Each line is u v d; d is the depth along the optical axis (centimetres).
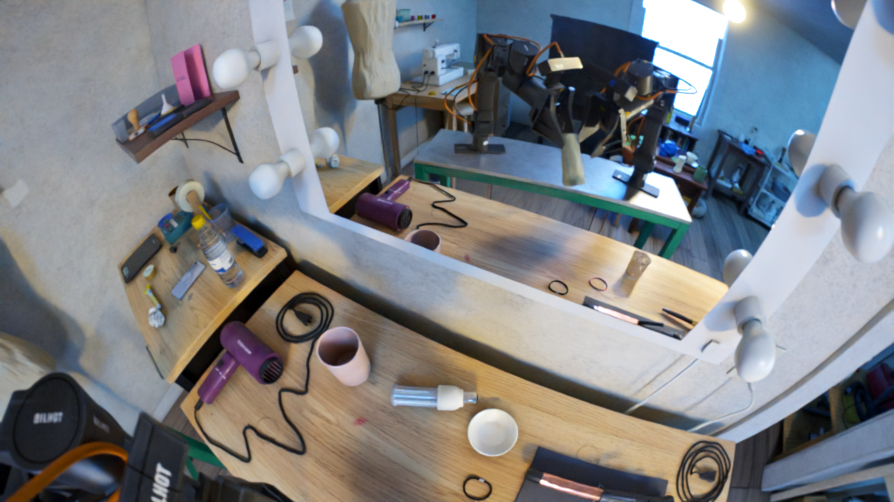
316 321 65.2
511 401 53.5
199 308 60.4
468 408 52.7
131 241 75.5
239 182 74.5
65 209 39.2
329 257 74.6
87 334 53.3
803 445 54.0
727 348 29.9
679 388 46.4
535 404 52.9
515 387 55.5
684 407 49.4
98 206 55.4
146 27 44.5
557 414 51.2
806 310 22.2
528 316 52.8
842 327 17.5
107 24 27.9
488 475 43.6
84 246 51.1
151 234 78.7
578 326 48.4
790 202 15.8
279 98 38.1
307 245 76.8
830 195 10.7
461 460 45.6
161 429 6.4
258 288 74.5
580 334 49.5
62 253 40.1
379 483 41.9
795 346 25.8
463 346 72.3
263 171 39.1
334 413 50.7
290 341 60.4
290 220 72.3
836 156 9.7
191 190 69.5
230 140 62.1
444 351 61.2
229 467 38.6
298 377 55.2
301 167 45.3
